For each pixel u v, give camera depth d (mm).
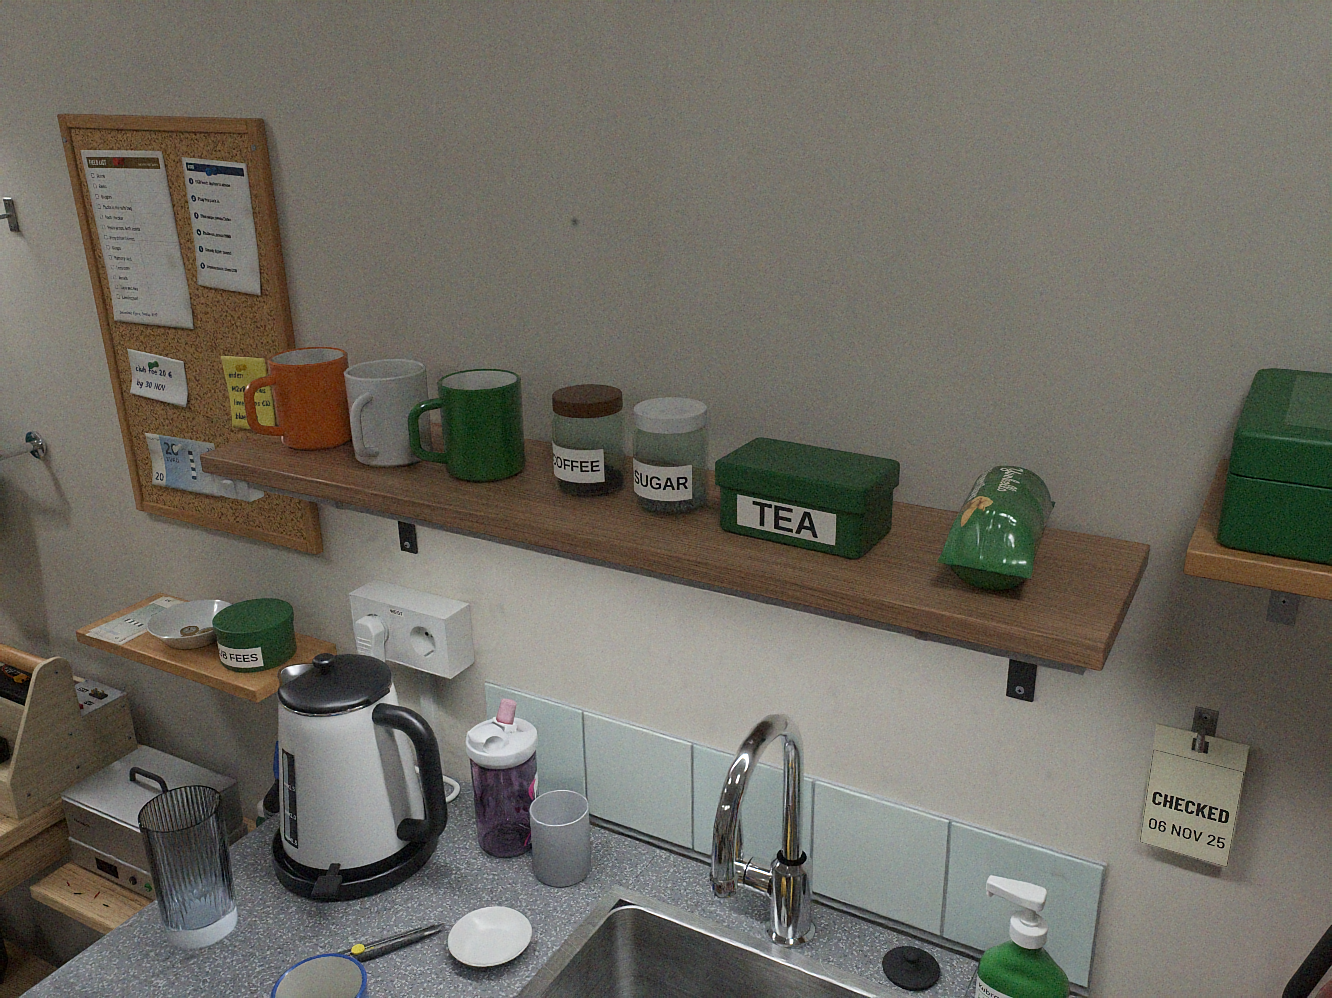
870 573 907
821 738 1181
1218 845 990
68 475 1694
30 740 1618
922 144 941
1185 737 973
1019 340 953
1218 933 1036
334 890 1202
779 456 978
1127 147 868
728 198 1040
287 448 1224
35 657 1650
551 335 1186
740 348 1083
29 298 1602
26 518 1787
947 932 1171
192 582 1630
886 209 973
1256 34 807
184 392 1487
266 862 1310
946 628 846
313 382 1185
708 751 1251
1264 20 803
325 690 1222
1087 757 1043
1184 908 1044
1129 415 929
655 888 1255
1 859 1628
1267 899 1003
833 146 978
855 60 946
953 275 963
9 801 1619
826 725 1173
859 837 1187
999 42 889
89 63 1392
